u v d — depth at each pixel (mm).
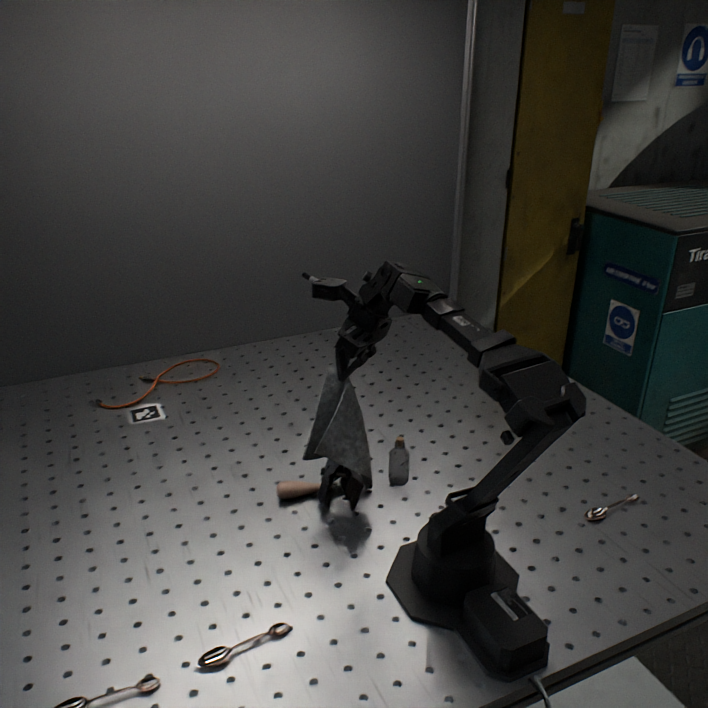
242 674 910
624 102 2793
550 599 1035
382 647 952
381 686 893
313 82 1711
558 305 2566
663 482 1314
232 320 1882
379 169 1888
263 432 1486
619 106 2790
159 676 906
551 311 2562
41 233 1580
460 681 900
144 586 1060
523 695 903
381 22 1723
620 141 2868
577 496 1274
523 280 2437
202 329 1854
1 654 937
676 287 2298
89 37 1461
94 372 1759
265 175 1755
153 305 1767
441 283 2140
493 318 2419
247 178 1738
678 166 3080
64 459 1387
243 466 1365
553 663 926
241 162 1715
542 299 2516
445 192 2011
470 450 1420
